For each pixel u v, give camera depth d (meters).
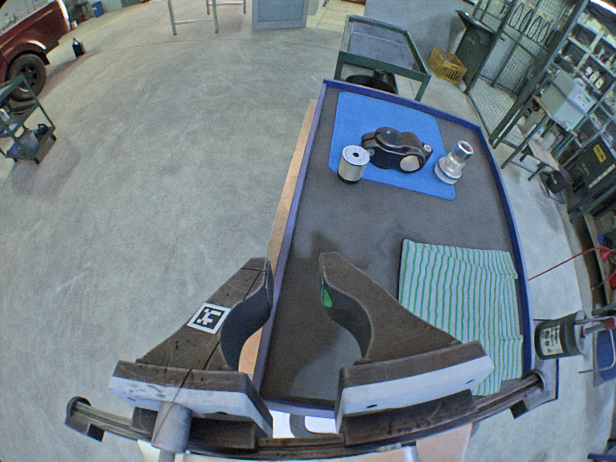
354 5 4.241
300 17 2.790
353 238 0.373
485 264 0.370
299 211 0.385
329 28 3.045
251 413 0.053
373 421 0.054
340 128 0.482
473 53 2.279
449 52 2.838
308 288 0.332
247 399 0.052
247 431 0.053
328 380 0.279
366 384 0.052
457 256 0.368
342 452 0.051
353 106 0.526
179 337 0.075
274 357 0.286
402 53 0.870
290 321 0.309
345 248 0.364
